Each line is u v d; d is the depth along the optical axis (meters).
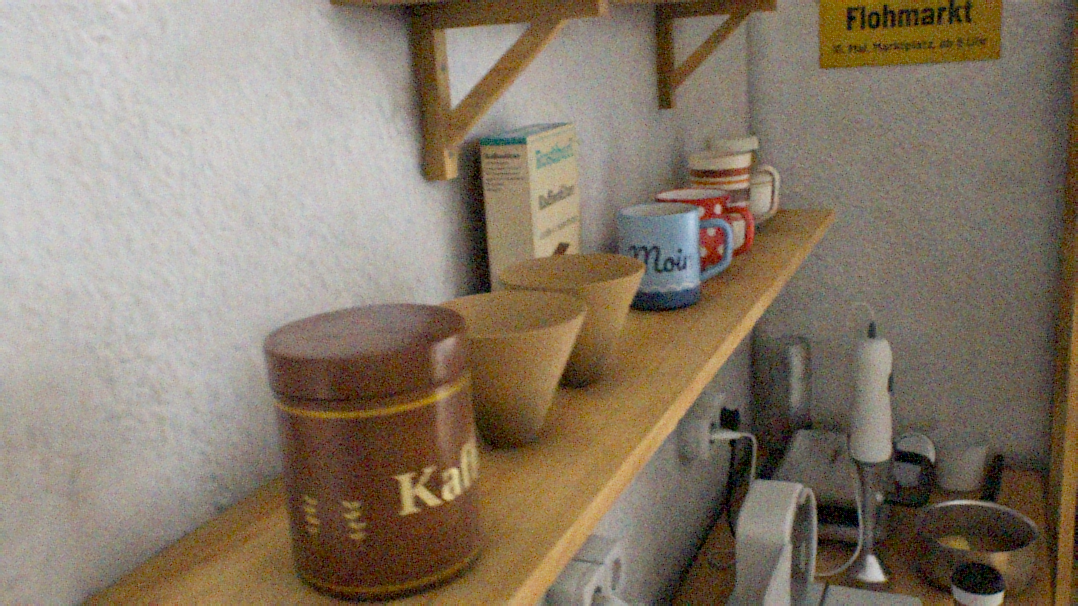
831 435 1.852
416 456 0.514
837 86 1.893
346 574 0.525
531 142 0.888
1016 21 1.752
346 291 0.763
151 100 0.580
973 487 1.847
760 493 1.423
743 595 1.390
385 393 0.500
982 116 1.810
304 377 0.501
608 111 1.259
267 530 0.616
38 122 0.512
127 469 0.575
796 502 1.401
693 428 1.585
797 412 1.953
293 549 0.554
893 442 1.816
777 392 1.958
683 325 0.977
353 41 0.758
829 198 1.950
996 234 1.851
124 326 0.568
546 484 0.651
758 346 2.081
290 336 0.536
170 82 0.593
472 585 0.537
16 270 0.504
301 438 0.514
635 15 1.337
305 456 0.516
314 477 0.516
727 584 1.596
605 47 1.240
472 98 0.828
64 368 0.533
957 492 1.845
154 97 0.582
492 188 0.903
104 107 0.550
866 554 1.554
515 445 0.710
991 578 1.364
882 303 1.962
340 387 0.497
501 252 0.916
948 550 1.508
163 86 0.588
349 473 0.509
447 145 0.848
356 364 0.494
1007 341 1.890
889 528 1.734
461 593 0.530
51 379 0.526
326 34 0.728
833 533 1.669
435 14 0.820
